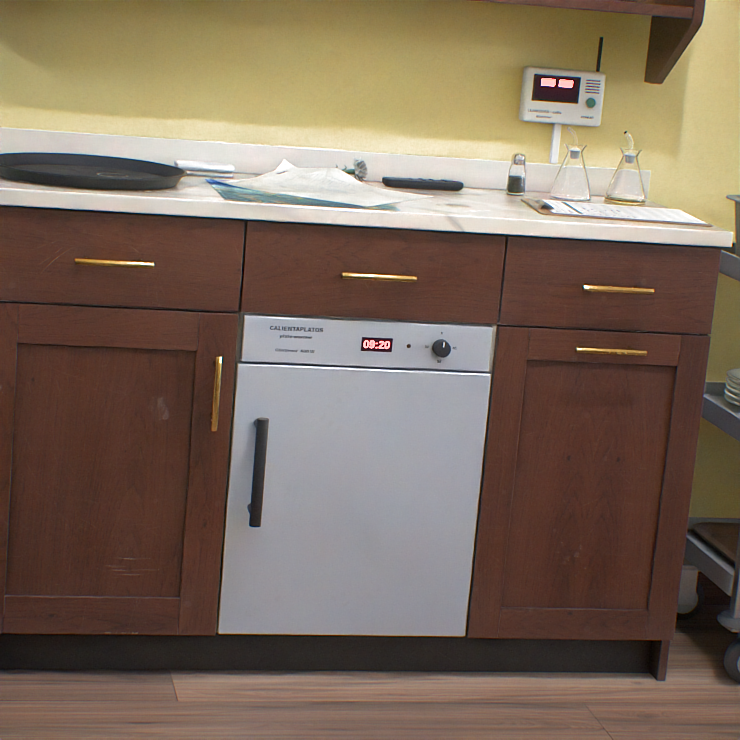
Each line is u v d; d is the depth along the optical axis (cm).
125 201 326.2
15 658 347.8
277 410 341.3
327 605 351.4
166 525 342.6
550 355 349.5
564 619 361.7
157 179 334.8
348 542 349.5
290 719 335.9
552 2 359.6
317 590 350.3
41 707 331.8
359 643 360.8
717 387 399.5
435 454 349.2
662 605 365.2
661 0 382.5
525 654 368.3
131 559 342.7
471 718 343.6
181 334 334.7
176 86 373.1
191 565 344.4
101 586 342.7
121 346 333.0
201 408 338.4
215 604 346.9
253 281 335.2
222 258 333.2
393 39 379.7
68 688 341.3
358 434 345.3
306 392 341.6
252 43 374.2
